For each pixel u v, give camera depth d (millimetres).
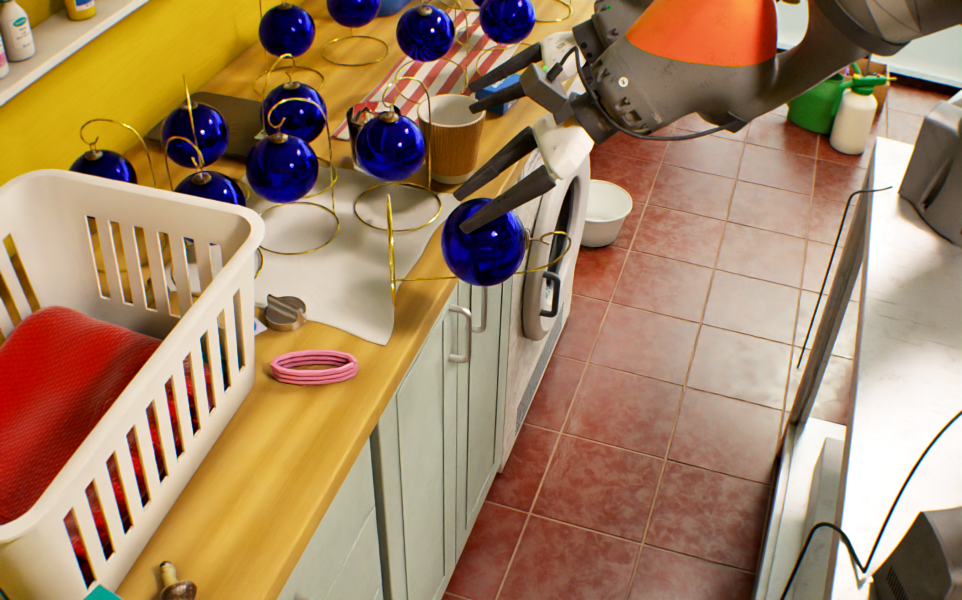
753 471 2253
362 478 1241
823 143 3390
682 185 3153
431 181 1515
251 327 1110
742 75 952
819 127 3424
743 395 2441
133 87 1551
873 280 1406
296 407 1151
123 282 1319
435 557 1752
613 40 1229
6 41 1180
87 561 925
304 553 1098
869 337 1310
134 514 943
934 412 1203
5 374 1088
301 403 1156
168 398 1035
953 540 867
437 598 1852
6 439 1050
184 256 1127
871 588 1004
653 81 962
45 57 1210
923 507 1087
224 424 1112
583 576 2032
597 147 3317
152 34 1562
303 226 1421
